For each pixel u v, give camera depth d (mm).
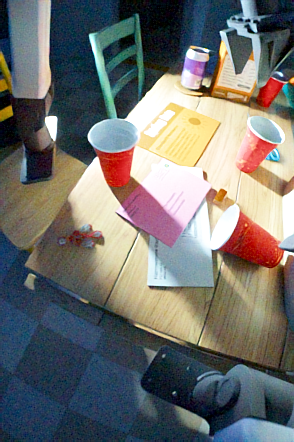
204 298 314
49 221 689
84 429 685
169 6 2084
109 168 349
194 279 325
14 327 886
